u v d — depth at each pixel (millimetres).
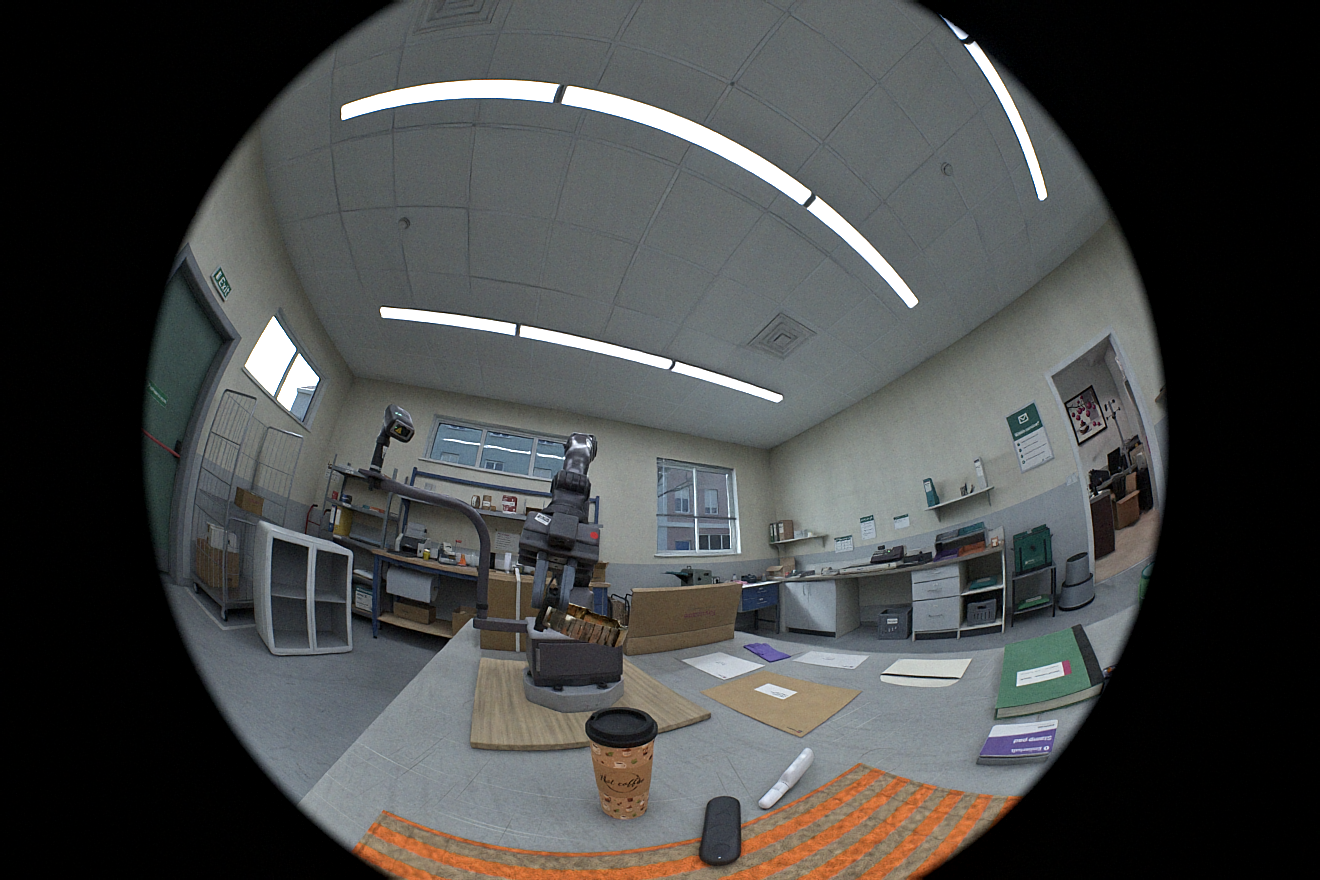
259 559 519
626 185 1301
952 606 1403
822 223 1404
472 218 1344
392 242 1287
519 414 3620
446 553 2359
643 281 2019
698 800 175
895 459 2851
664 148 1075
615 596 3251
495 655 672
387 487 433
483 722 293
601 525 3194
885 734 203
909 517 2527
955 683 224
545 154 1048
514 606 812
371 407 2722
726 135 970
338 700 461
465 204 1230
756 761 248
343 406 2505
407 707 250
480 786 142
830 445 3889
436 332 2300
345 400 2540
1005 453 1491
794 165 1070
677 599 960
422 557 2246
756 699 468
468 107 623
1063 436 804
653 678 622
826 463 3911
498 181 1146
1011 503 1347
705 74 625
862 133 724
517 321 2330
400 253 1403
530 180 1191
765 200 1336
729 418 4073
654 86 711
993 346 1603
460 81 432
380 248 1286
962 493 1938
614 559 3430
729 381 3129
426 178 952
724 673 658
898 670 390
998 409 1593
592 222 1534
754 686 541
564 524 318
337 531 1830
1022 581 988
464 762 179
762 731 336
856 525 3224
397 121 481
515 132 871
